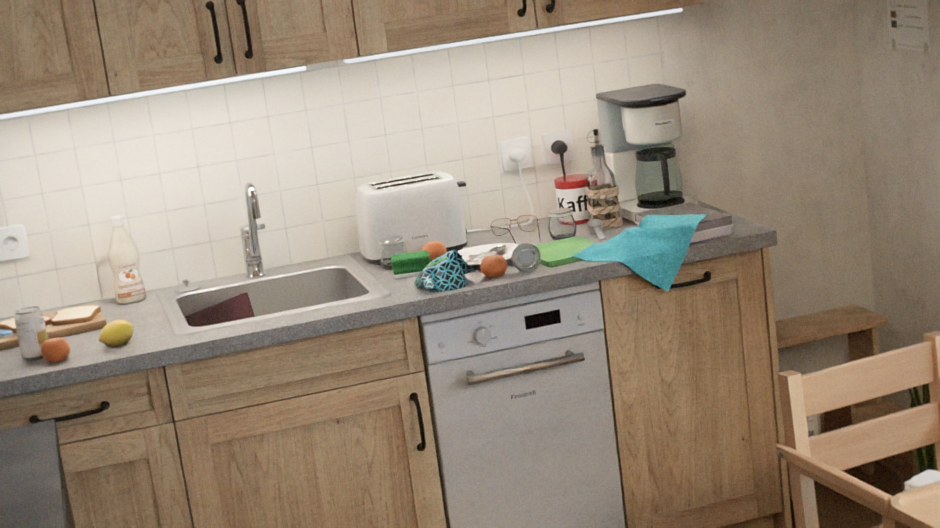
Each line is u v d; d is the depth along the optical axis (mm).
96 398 3690
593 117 4493
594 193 4256
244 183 4262
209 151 4221
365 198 4171
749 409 4150
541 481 4015
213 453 3791
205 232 4259
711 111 4596
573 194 4352
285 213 4308
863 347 4673
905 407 4794
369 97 4309
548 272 3906
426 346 3861
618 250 3972
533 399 3966
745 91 4613
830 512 4563
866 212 4796
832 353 4857
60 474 3130
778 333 4579
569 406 3996
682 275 4025
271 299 4219
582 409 4007
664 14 4501
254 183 4269
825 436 3020
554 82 4443
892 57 4494
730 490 4190
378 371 3855
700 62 4558
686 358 4081
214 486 3799
